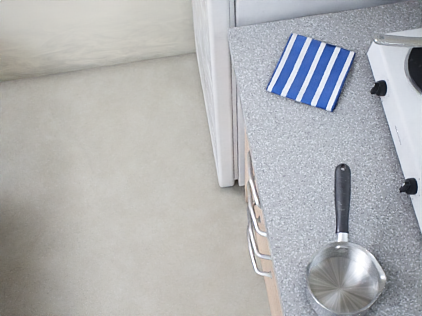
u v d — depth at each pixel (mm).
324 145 1602
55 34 2638
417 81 1564
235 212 2535
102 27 2642
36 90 2799
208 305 2391
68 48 2715
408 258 1478
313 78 1671
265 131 1624
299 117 1636
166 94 2764
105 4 2542
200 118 2710
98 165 2642
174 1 2580
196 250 2479
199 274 2440
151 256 2476
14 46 2661
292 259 1488
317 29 1742
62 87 2800
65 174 2631
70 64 2797
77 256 2489
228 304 2390
